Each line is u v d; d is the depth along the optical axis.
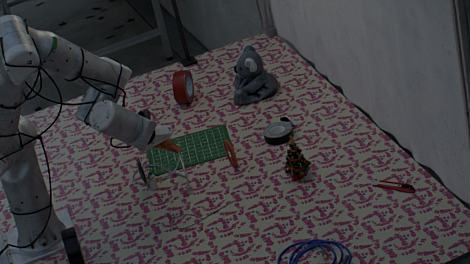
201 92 4.028
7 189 3.142
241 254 3.043
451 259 2.864
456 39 2.667
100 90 3.108
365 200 3.186
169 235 3.191
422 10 2.929
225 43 5.736
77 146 3.801
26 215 3.172
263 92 3.874
